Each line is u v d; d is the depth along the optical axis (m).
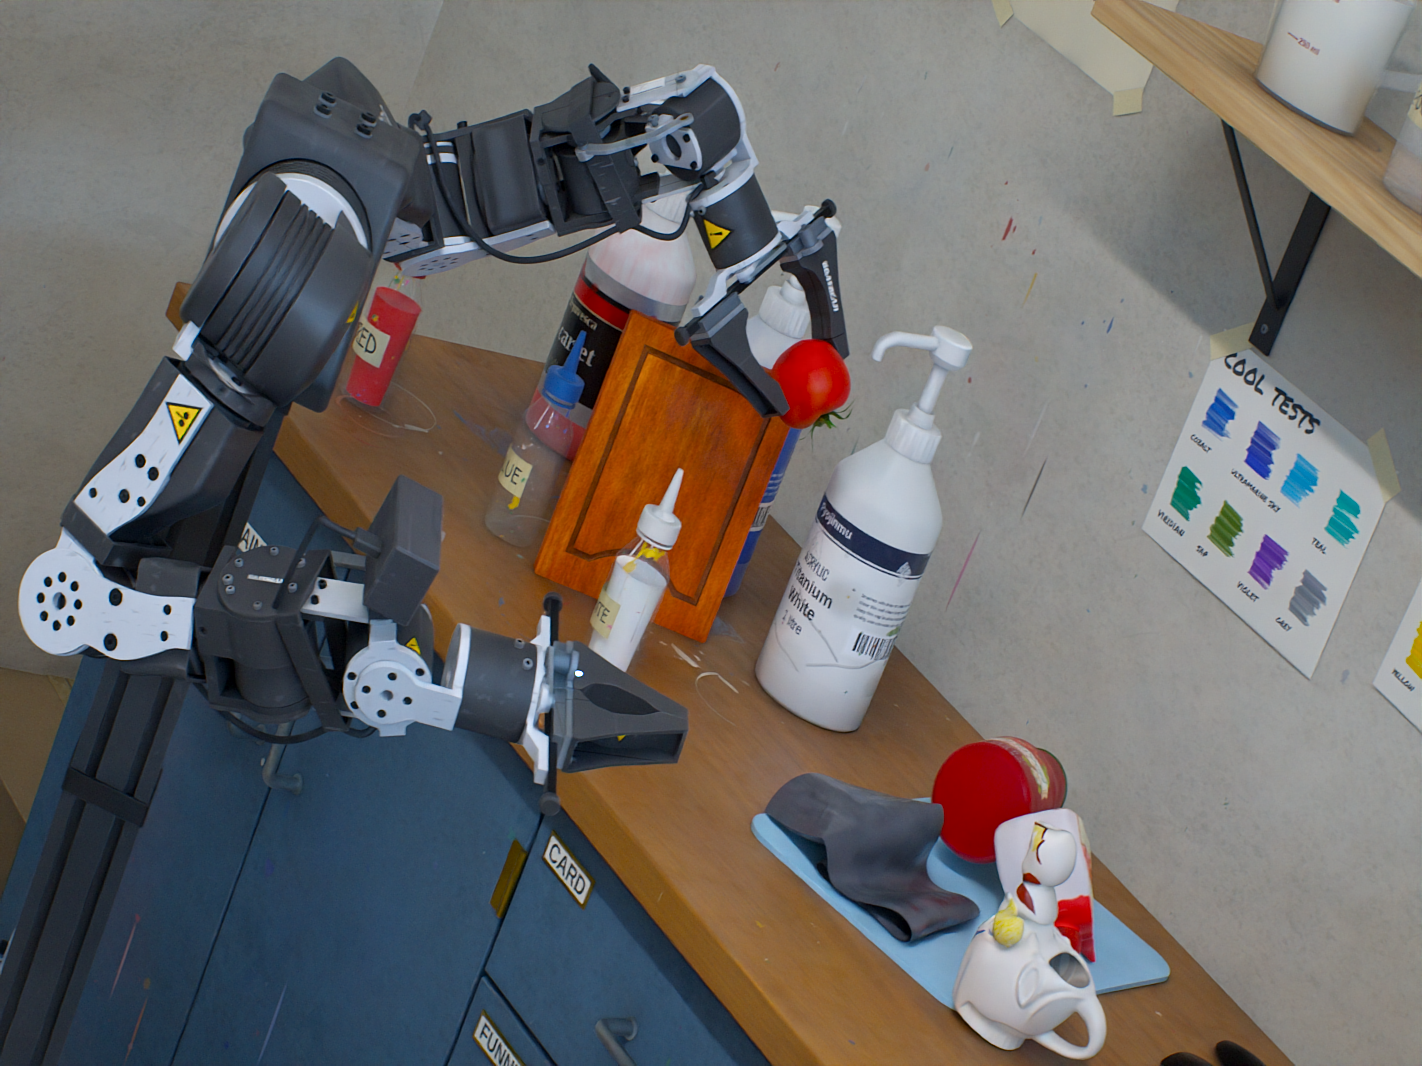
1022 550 3.277
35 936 2.741
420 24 3.994
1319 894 2.989
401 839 2.996
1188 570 3.131
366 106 2.724
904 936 2.806
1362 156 2.869
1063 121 3.294
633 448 3.075
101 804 2.701
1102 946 2.972
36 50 3.747
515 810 2.892
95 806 2.703
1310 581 3.028
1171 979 2.992
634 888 2.746
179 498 2.451
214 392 2.442
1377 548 2.983
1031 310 3.299
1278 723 3.041
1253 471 3.086
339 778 3.067
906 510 3.054
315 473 3.101
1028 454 3.283
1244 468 3.094
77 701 3.379
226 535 2.647
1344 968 2.962
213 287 2.420
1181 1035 2.906
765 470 3.098
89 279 3.899
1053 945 2.730
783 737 3.048
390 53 3.989
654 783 2.852
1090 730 3.194
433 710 2.423
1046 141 3.307
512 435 3.352
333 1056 3.034
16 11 3.715
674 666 3.069
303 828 3.098
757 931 2.714
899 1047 2.659
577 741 2.428
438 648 2.951
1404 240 2.712
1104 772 3.177
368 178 2.559
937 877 2.937
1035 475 3.274
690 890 2.721
